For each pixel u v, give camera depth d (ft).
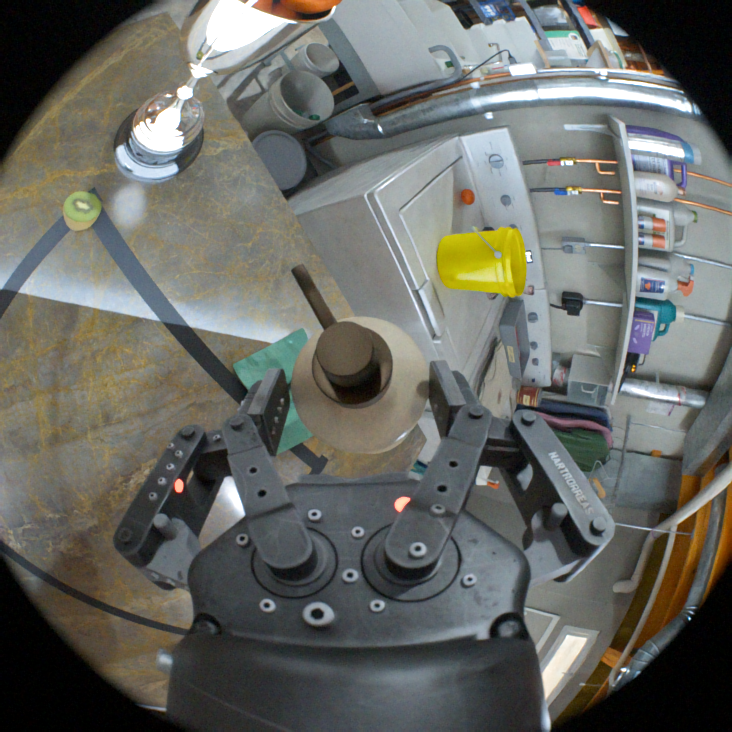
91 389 0.945
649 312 2.784
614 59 1.404
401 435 0.467
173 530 0.217
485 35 3.244
